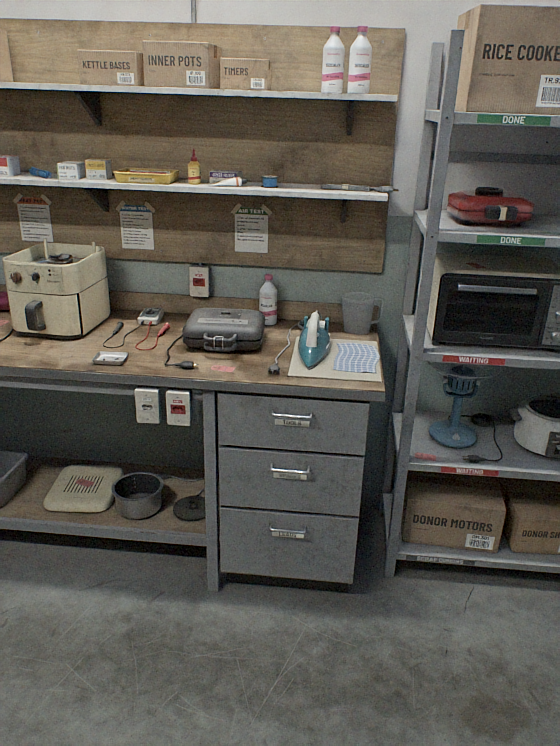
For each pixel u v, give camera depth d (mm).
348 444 1979
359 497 2057
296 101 2126
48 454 2841
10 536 2546
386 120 2124
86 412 2731
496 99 1767
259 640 2098
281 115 2149
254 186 2129
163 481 2648
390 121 2124
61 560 2426
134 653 2034
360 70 1921
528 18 1684
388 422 2614
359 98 1914
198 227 2334
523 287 1948
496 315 2080
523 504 2385
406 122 2138
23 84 1987
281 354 2117
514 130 2117
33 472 2680
